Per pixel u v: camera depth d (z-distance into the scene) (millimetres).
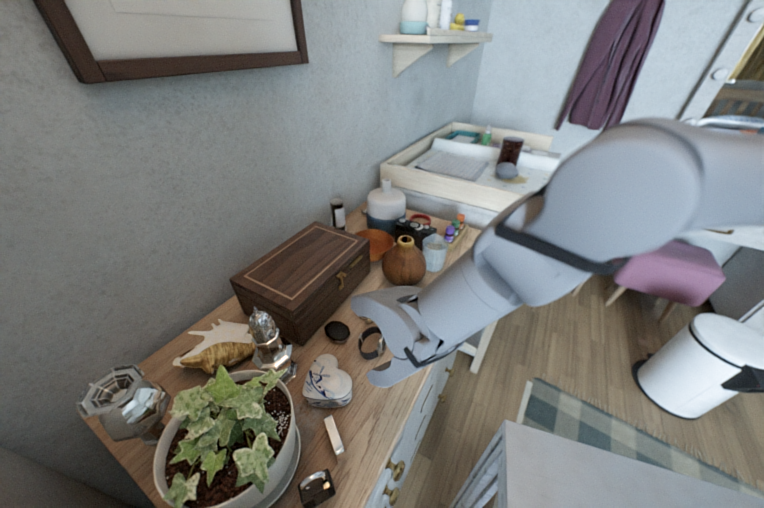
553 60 1640
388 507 822
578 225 159
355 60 807
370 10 795
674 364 1229
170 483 308
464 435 1215
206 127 521
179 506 277
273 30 562
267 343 438
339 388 454
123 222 459
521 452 430
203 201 560
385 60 929
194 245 572
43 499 375
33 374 422
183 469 318
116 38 379
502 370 1455
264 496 340
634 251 148
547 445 438
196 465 321
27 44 327
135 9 386
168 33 424
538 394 1355
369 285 706
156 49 418
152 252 509
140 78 407
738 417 1291
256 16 525
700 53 1363
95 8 355
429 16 920
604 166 140
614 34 1393
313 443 431
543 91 1737
